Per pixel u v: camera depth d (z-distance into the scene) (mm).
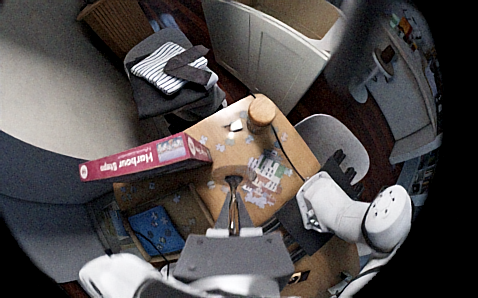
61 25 446
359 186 313
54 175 324
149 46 794
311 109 1220
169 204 475
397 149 629
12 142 111
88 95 581
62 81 410
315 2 681
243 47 903
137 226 444
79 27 660
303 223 325
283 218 352
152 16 2369
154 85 522
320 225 251
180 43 865
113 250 611
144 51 799
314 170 427
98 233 713
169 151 280
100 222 720
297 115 1230
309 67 559
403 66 439
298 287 187
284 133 503
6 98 100
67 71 461
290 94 829
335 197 263
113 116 738
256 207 425
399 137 668
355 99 1125
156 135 1240
